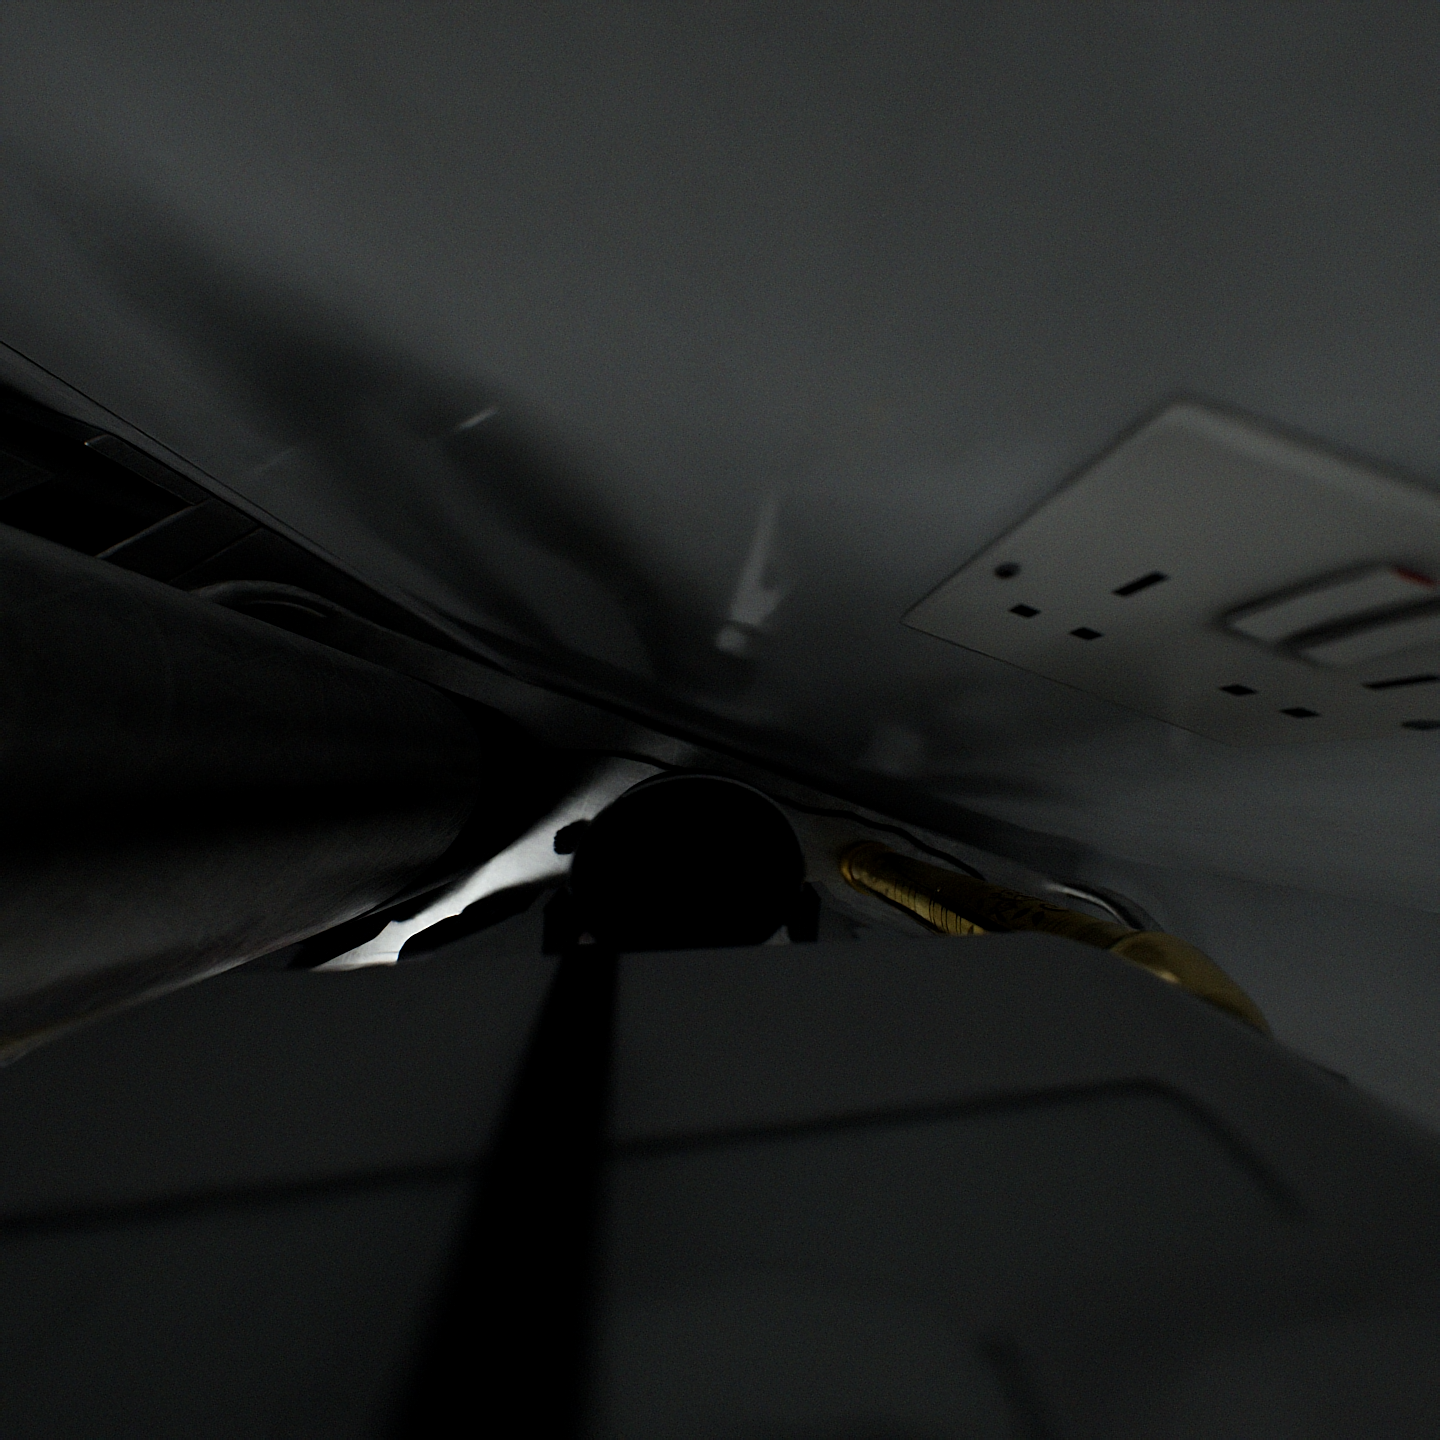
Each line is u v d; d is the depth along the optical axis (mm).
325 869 145
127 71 73
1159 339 59
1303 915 294
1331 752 136
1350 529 66
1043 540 89
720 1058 56
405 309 99
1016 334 64
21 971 82
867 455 93
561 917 108
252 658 127
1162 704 130
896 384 77
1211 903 343
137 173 90
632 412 105
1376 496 61
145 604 108
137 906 95
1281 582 79
